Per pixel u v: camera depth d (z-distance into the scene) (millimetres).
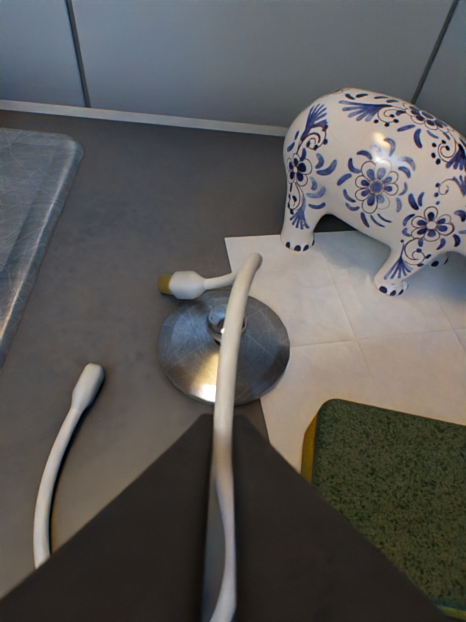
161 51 307
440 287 268
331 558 70
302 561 70
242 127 350
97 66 315
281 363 217
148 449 193
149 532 75
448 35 297
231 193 303
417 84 324
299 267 266
